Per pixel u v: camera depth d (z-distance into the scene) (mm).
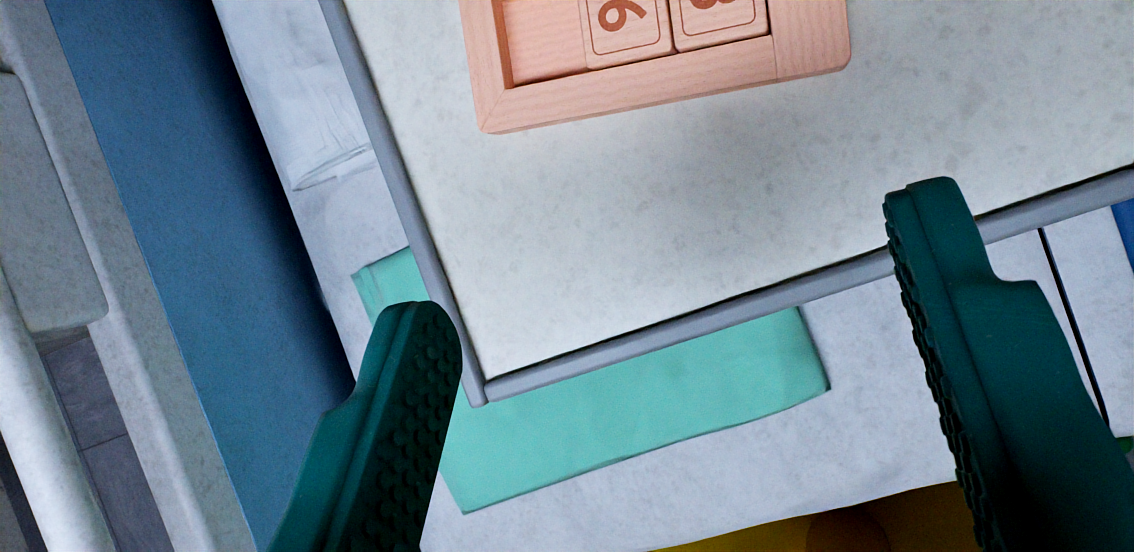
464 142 340
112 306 526
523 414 640
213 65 702
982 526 87
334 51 626
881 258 289
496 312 347
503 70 314
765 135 302
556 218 332
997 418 87
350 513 116
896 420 564
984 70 277
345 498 119
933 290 103
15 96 511
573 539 654
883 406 565
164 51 649
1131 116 266
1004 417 87
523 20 320
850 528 1146
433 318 152
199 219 623
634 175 320
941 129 284
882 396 564
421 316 148
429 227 351
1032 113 275
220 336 602
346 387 726
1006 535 78
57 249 503
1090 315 523
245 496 573
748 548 1273
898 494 1191
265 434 612
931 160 286
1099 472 79
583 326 336
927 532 1186
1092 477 79
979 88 278
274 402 633
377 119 342
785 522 1249
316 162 639
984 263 104
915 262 108
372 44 346
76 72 558
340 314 696
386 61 345
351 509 117
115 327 527
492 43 312
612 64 298
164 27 659
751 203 307
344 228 677
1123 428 534
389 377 136
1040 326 93
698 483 614
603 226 327
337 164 638
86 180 538
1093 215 509
